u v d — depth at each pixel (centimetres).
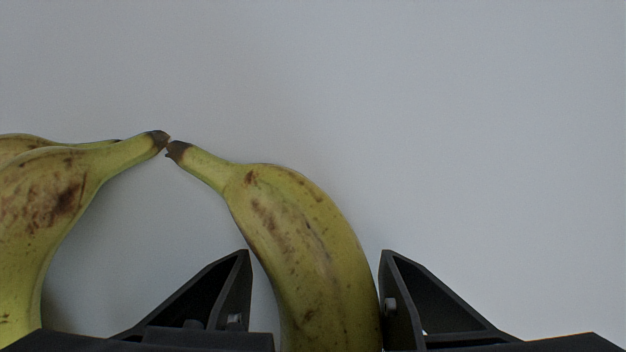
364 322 10.6
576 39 12.4
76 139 14.0
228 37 13.4
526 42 12.6
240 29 13.4
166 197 13.7
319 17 13.1
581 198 12.6
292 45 13.2
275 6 13.3
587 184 12.5
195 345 5.6
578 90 12.5
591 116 12.5
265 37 13.3
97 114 13.9
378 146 13.1
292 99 13.3
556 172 12.6
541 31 12.5
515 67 12.7
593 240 12.5
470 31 12.8
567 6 12.4
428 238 13.0
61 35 13.9
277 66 13.3
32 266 9.4
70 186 10.2
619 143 12.4
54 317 14.2
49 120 14.0
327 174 13.2
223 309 8.6
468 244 12.9
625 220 12.4
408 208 13.1
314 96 13.2
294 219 10.9
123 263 13.9
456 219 12.9
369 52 13.0
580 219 12.6
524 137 12.7
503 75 12.7
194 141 13.6
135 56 13.7
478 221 12.9
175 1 13.5
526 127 12.7
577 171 12.6
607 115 12.4
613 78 12.3
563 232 12.6
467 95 12.8
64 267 14.1
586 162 12.5
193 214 13.6
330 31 13.1
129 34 13.7
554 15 12.5
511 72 12.7
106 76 13.8
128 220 13.8
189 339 5.7
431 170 13.0
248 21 13.3
